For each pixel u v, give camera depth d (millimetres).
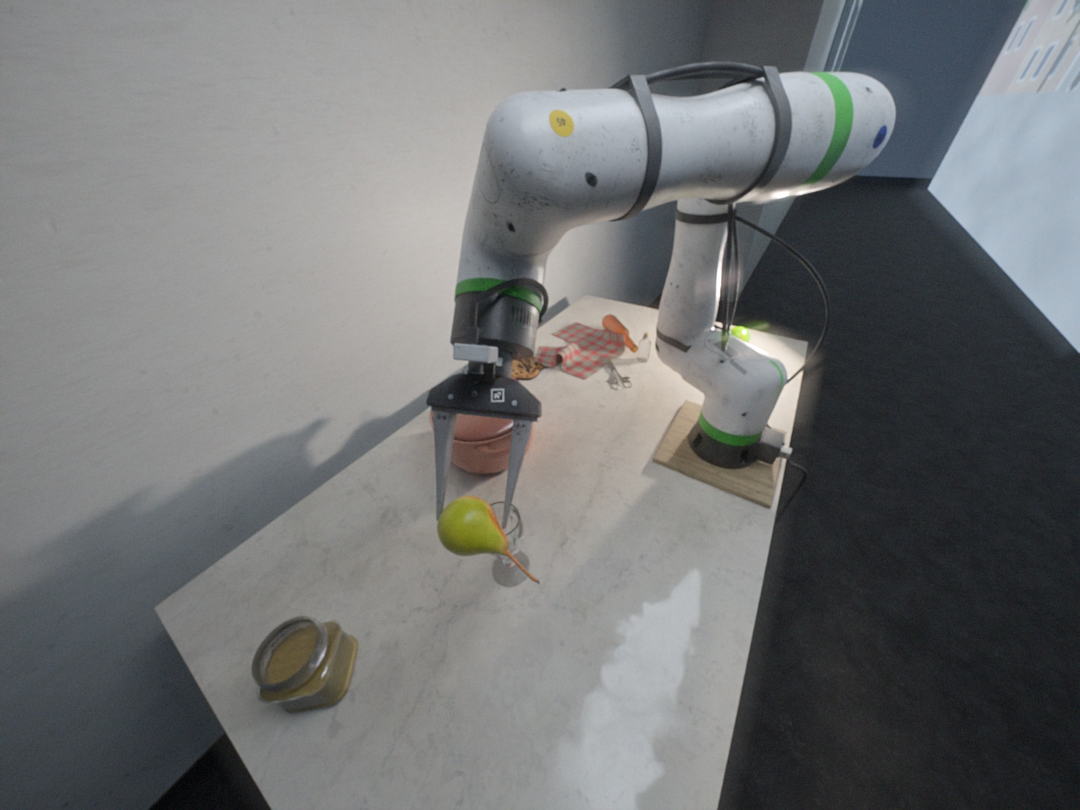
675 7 1680
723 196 403
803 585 1306
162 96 509
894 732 987
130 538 636
